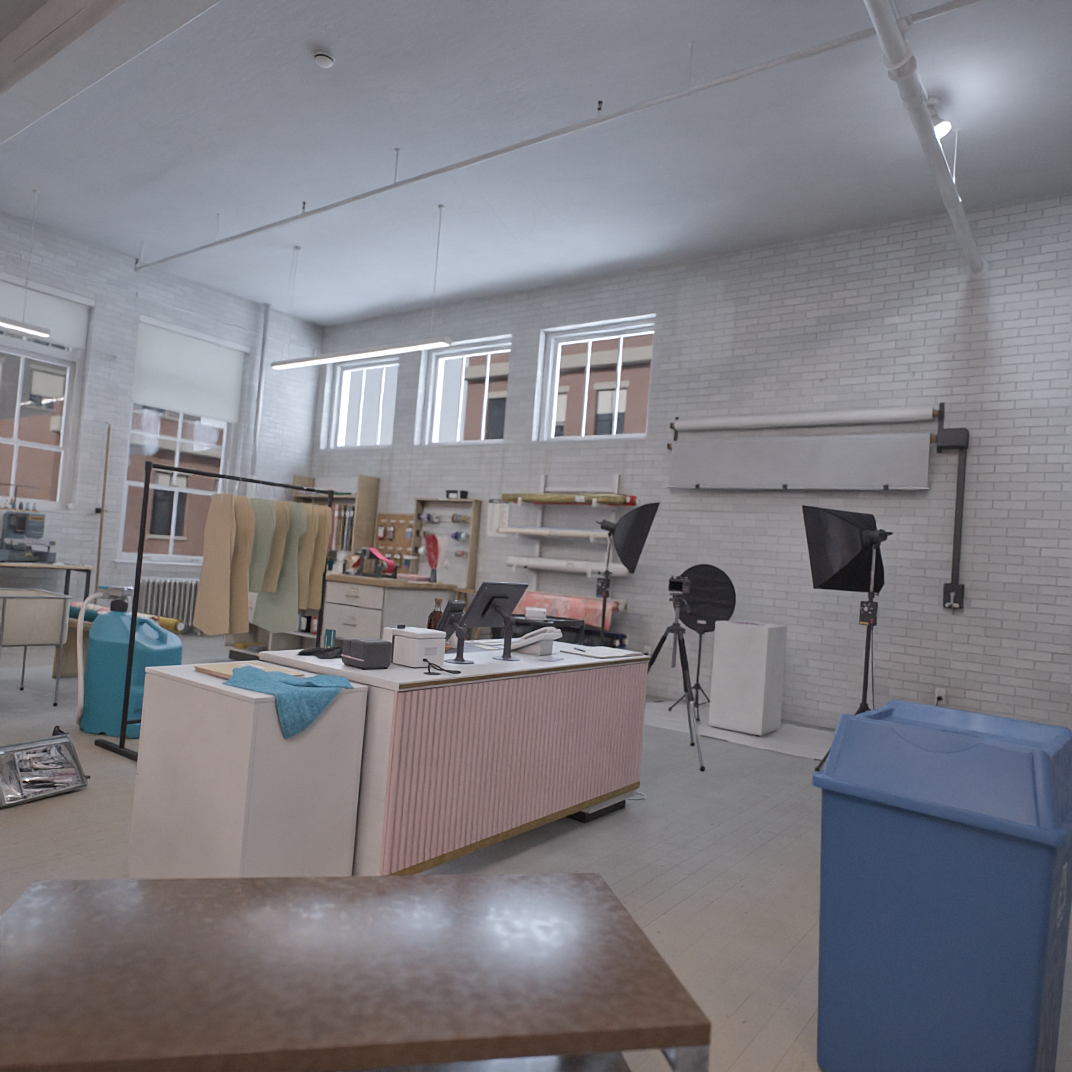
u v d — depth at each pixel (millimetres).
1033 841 1597
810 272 6752
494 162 5914
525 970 1375
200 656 7566
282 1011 1199
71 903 1490
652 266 7687
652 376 7600
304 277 8788
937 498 6032
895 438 6099
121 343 8541
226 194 6825
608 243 7225
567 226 6931
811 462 6472
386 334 9932
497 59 4694
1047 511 5602
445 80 4942
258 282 9081
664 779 4392
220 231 7659
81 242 8169
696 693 6461
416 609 6544
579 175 6010
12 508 7584
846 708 6313
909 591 6101
